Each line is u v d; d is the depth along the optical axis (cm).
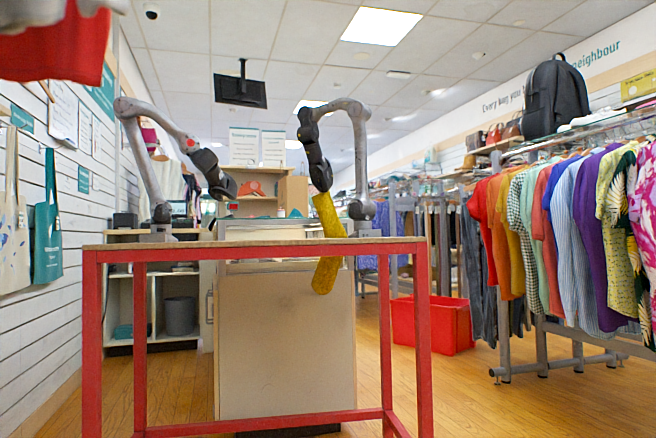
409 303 302.7
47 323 194.4
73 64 72.3
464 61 453.4
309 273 170.4
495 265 205.6
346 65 458.1
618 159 147.7
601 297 151.5
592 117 192.8
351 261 175.6
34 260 171.3
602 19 369.6
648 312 138.1
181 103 570.5
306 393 167.7
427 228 363.6
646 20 350.0
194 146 138.1
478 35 394.5
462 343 290.0
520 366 228.5
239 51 416.4
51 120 198.9
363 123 144.7
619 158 147.9
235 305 161.8
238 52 418.6
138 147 132.1
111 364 277.8
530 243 186.8
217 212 290.2
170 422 187.5
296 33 381.9
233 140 303.8
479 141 525.2
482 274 260.7
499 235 204.7
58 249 195.4
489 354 280.9
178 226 310.6
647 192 131.7
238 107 594.0
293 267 171.6
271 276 166.1
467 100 586.7
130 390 228.7
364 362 269.5
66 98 219.8
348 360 173.2
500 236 204.7
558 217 159.6
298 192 255.3
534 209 173.3
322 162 162.7
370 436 170.2
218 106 587.8
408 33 386.5
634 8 352.6
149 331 307.4
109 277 292.5
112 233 292.9
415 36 393.2
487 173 263.1
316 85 514.6
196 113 617.5
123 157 364.9
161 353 302.0
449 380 232.9
